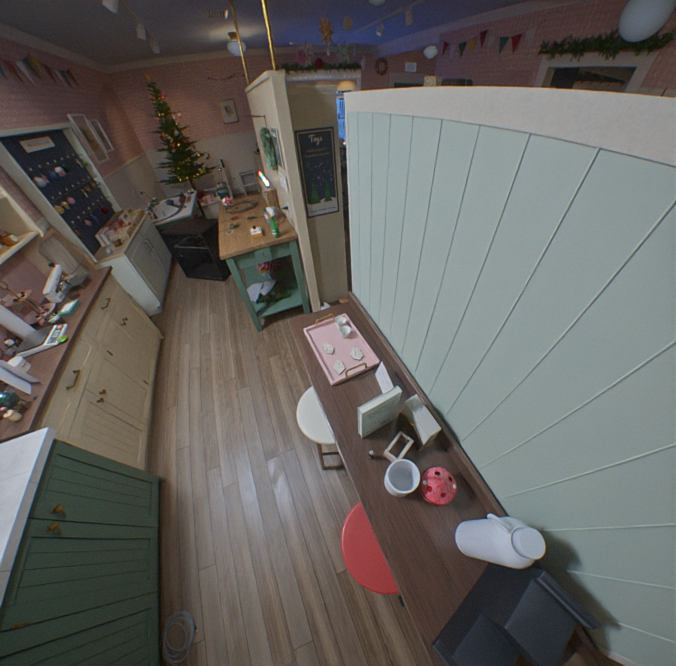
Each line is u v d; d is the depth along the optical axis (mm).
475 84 2994
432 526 572
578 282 264
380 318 936
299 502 1397
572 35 1878
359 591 1094
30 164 1531
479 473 613
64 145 1960
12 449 741
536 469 416
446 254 478
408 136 442
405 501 617
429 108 366
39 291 1437
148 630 871
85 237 2027
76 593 689
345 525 806
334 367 907
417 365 772
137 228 2488
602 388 271
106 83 3180
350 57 4485
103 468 1026
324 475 1503
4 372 853
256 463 1558
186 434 1692
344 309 1134
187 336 2376
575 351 294
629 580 282
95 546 834
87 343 1321
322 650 939
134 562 973
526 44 2250
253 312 2182
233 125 4607
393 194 569
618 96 168
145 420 1632
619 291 226
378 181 608
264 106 1458
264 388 1950
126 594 856
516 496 491
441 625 438
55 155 1818
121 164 3171
